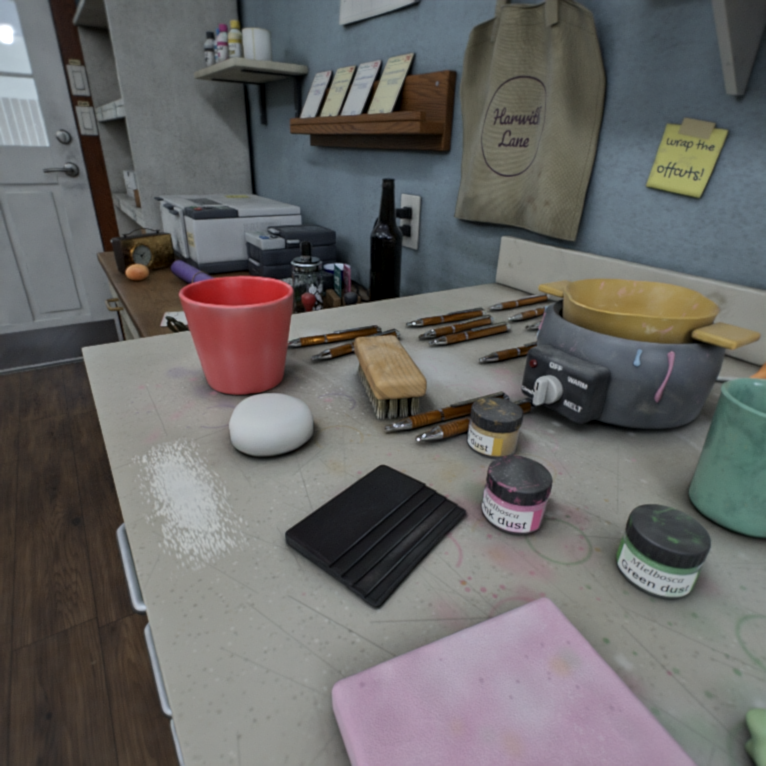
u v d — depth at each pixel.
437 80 0.919
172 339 0.605
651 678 0.231
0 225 2.248
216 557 0.291
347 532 0.301
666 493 0.358
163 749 0.975
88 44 2.103
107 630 1.207
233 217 1.350
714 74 0.572
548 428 0.438
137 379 0.502
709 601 0.273
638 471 0.382
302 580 0.277
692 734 0.210
